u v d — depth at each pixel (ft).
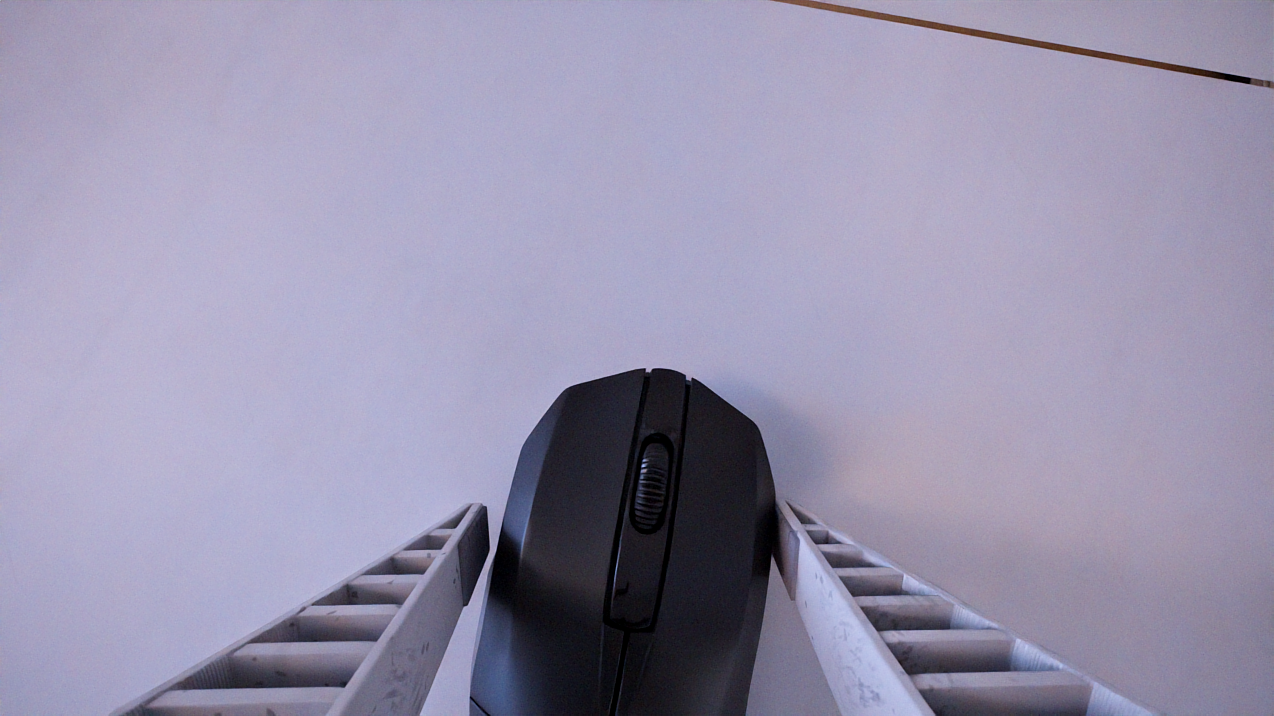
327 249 0.451
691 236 0.470
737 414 0.403
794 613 0.438
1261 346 0.488
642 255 0.465
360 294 0.448
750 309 0.465
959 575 0.449
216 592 0.415
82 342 0.431
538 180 0.468
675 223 0.471
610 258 0.464
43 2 0.462
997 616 0.446
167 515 0.419
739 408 0.455
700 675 0.332
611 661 0.320
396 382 0.441
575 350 0.453
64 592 0.409
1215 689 0.450
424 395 0.441
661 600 0.331
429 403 0.441
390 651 0.247
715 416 0.397
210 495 0.423
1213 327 0.488
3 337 0.428
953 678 0.226
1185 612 0.456
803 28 0.500
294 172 0.457
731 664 0.342
